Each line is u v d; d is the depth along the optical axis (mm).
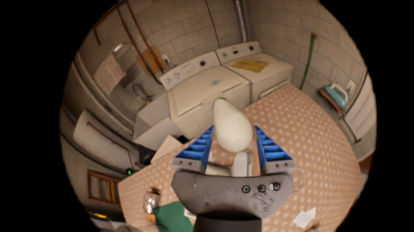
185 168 103
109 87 457
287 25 460
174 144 824
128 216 286
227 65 974
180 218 318
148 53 698
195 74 982
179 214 333
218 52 933
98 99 573
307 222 143
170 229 272
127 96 890
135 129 873
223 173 360
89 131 430
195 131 851
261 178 80
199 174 93
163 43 719
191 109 687
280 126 486
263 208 55
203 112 737
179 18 562
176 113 705
